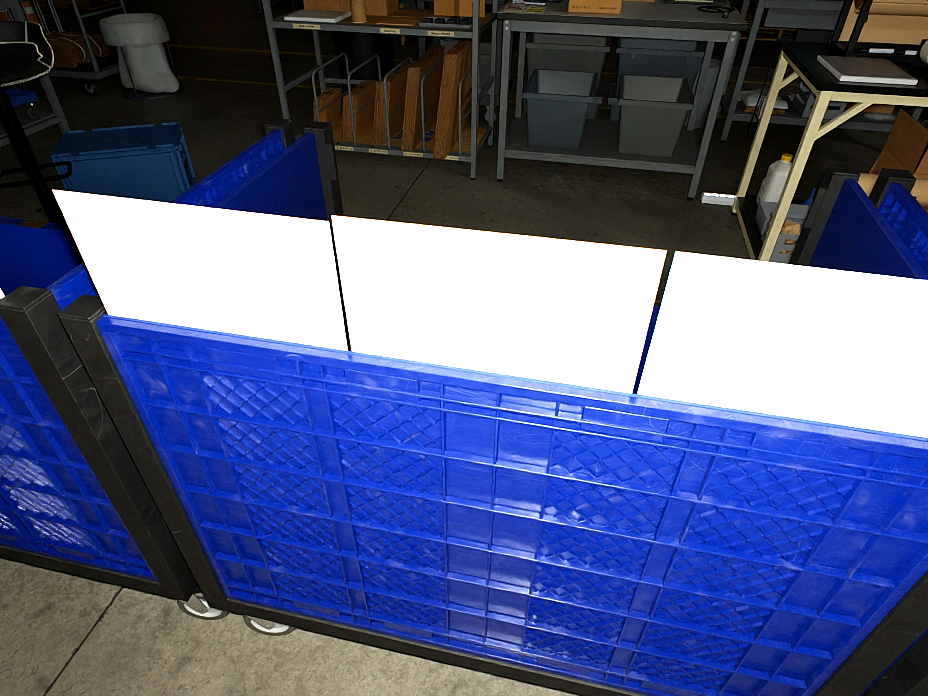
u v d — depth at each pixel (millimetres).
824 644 911
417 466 858
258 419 868
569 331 664
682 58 3616
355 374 759
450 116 3296
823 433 650
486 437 792
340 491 945
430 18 3173
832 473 682
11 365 931
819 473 703
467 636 1139
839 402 643
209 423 910
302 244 672
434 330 706
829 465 679
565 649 1090
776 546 791
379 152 3586
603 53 3695
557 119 3319
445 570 1000
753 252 2703
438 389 757
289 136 1445
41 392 959
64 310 805
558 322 660
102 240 735
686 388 677
